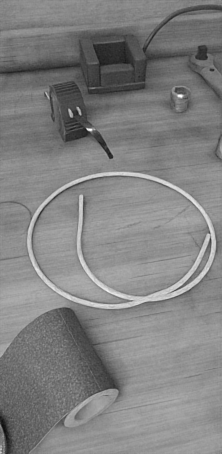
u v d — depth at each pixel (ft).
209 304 1.278
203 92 2.085
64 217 1.516
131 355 1.168
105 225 1.491
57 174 1.671
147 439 1.024
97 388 0.958
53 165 1.708
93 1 2.124
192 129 1.878
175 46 2.288
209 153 1.765
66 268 1.365
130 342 1.194
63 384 0.969
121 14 2.201
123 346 1.186
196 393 1.099
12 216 1.518
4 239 1.445
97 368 1.004
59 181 1.644
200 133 1.858
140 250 1.416
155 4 2.200
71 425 1.005
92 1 2.123
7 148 1.780
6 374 1.088
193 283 1.310
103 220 1.507
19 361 1.061
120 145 1.798
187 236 1.459
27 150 1.772
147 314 1.254
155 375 1.130
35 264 1.357
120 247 1.424
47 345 1.030
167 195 1.594
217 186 1.629
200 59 2.198
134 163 1.719
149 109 1.982
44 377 0.997
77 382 0.963
